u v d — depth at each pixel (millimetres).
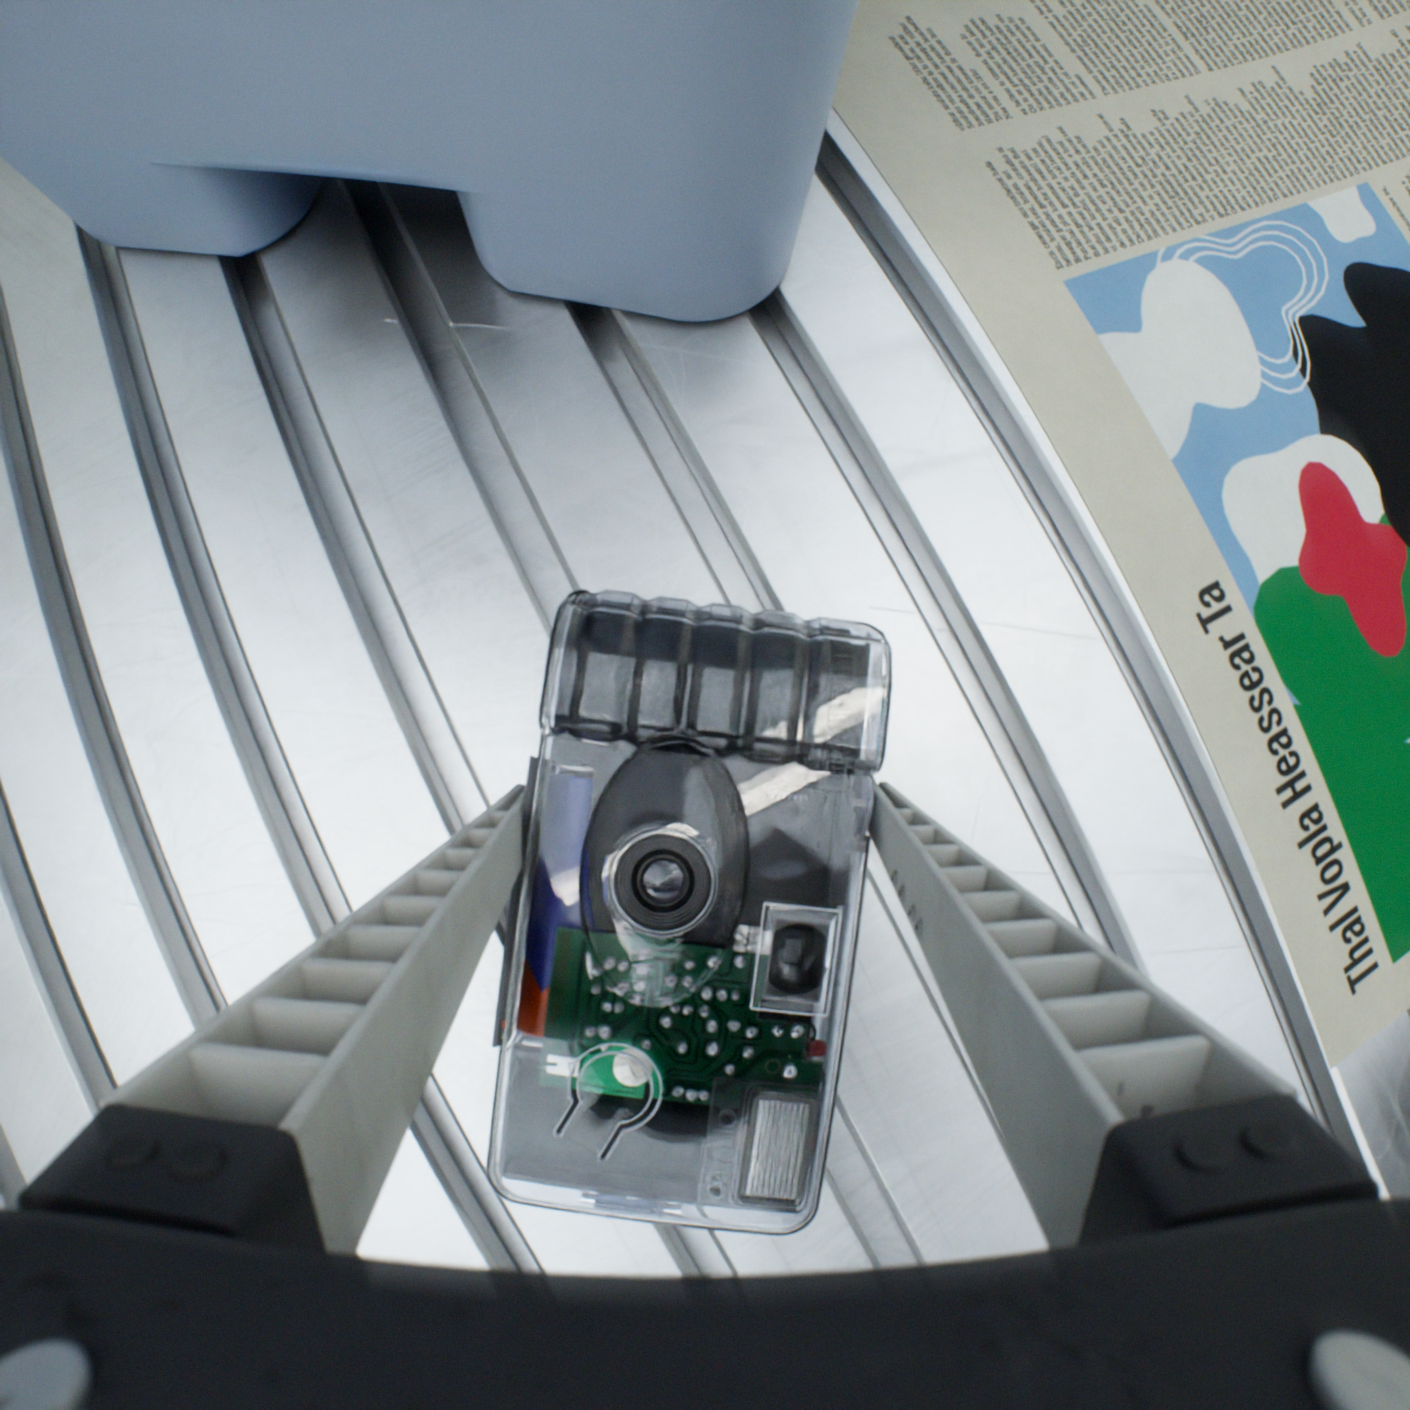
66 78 143
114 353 211
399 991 95
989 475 208
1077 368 213
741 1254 178
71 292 212
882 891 204
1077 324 215
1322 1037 187
